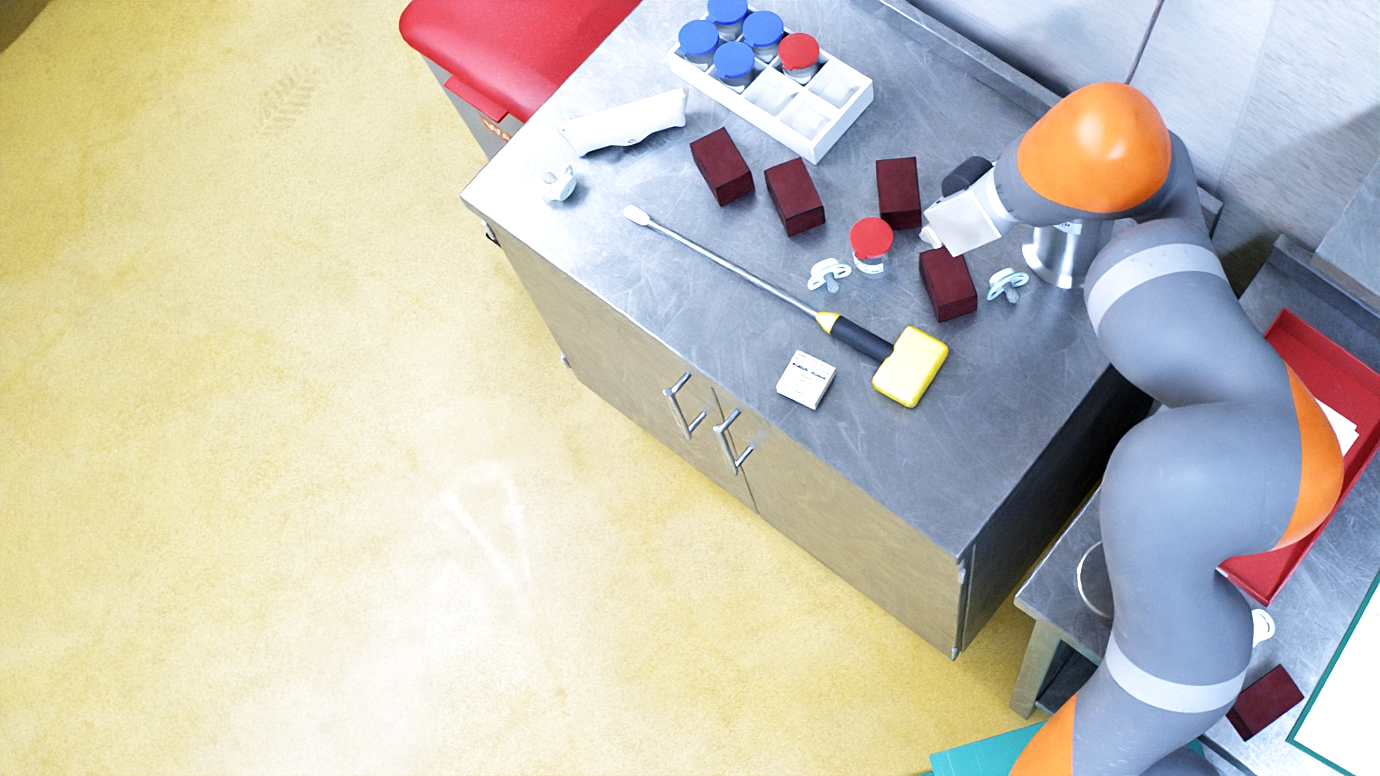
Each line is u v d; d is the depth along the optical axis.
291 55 3.381
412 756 2.848
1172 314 1.460
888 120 2.133
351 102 3.318
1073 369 1.987
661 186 2.144
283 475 3.061
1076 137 1.588
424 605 2.939
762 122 2.125
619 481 2.969
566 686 2.856
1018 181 1.683
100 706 2.954
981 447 1.970
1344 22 1.597
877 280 2.060
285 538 3.018
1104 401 2.145
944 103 2.131
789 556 2.881
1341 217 1.521
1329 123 1.769
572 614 2.898
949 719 2.748
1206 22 1.785
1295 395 1.415
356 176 3.256
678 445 2.717
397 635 2.927
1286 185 1.946
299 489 3.047
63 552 3.070
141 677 2.963
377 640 2.928
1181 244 1.493
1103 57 2.014
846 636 2.820
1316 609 1.827
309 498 3.038
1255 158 1.949
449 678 2.888
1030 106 2.093
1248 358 1.436
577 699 2.845
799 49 2.092
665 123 2.141
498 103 2.521
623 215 2.137
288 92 3.350
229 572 3.010
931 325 2.030
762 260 2.090
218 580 3.007
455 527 2.981
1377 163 1.535
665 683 2.835
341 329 3.146
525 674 2.872
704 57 2.195
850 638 2.818
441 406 3.064
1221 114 1.924
